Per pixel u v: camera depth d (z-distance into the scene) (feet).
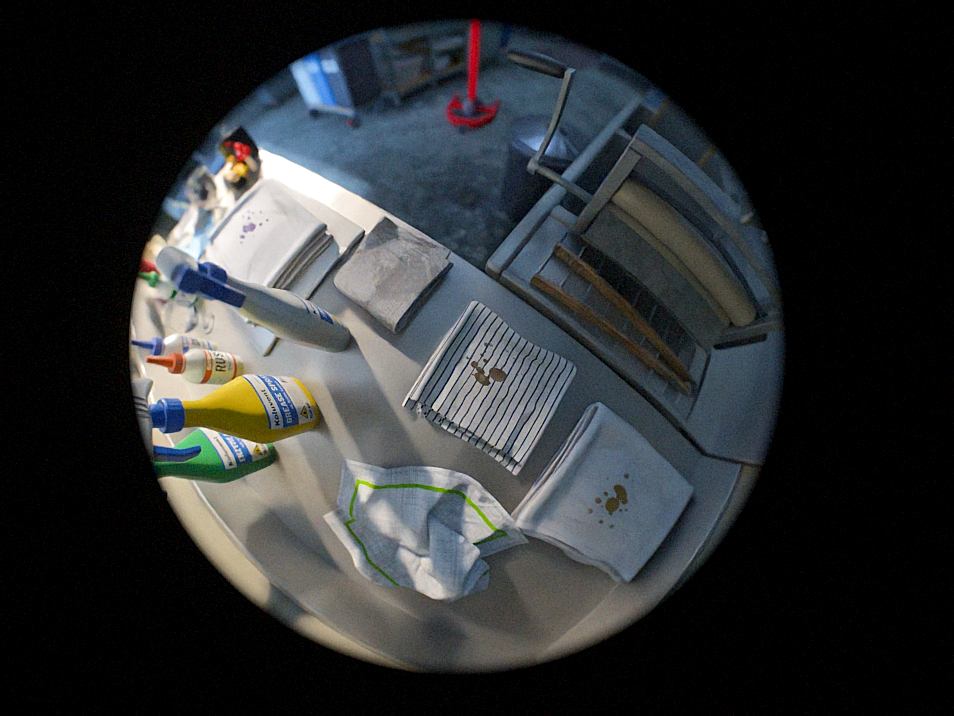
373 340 1.135
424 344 1.133
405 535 0.919
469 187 4.664
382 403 1.083
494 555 0.950
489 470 1.033
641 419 1.071
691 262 0.778
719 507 0.684
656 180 1.577
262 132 5.466
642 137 0.529
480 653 0.737
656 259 0.915
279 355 1.116
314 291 1.179
